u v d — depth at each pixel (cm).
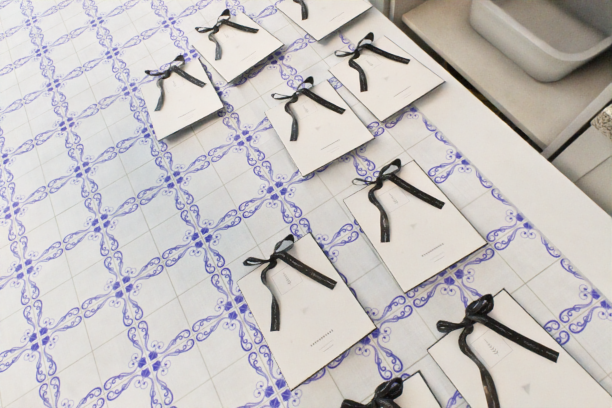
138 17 66.9
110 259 47.0
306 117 50.7
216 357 40.1
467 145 46.5
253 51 56.7
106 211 50.2
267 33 58.2
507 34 75.1
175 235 47.1
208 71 58.6
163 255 46.2
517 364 34.8
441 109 49.3
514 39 74.2
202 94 54.8
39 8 72.7
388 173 44.6
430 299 39.4
